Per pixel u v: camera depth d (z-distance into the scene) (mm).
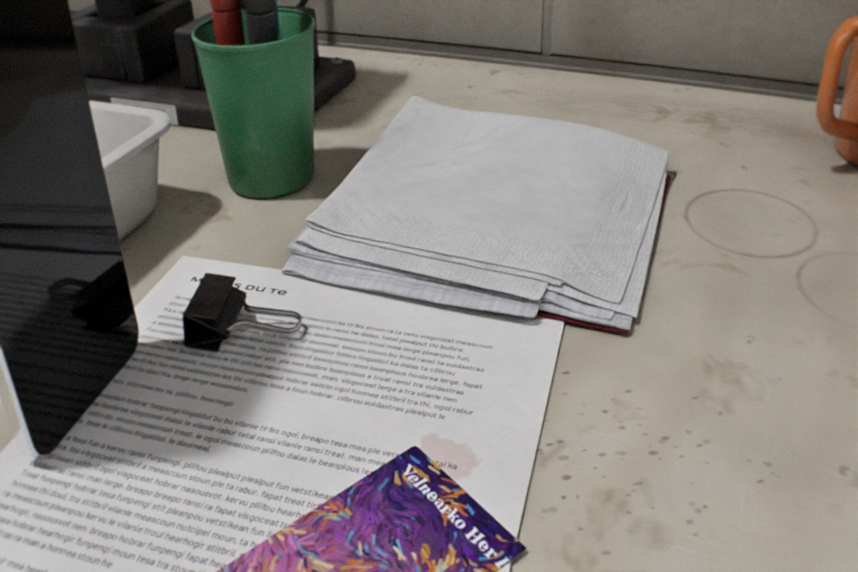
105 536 283
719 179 493
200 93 590
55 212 304
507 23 677
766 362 351
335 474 304
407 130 509
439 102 606
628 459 308
